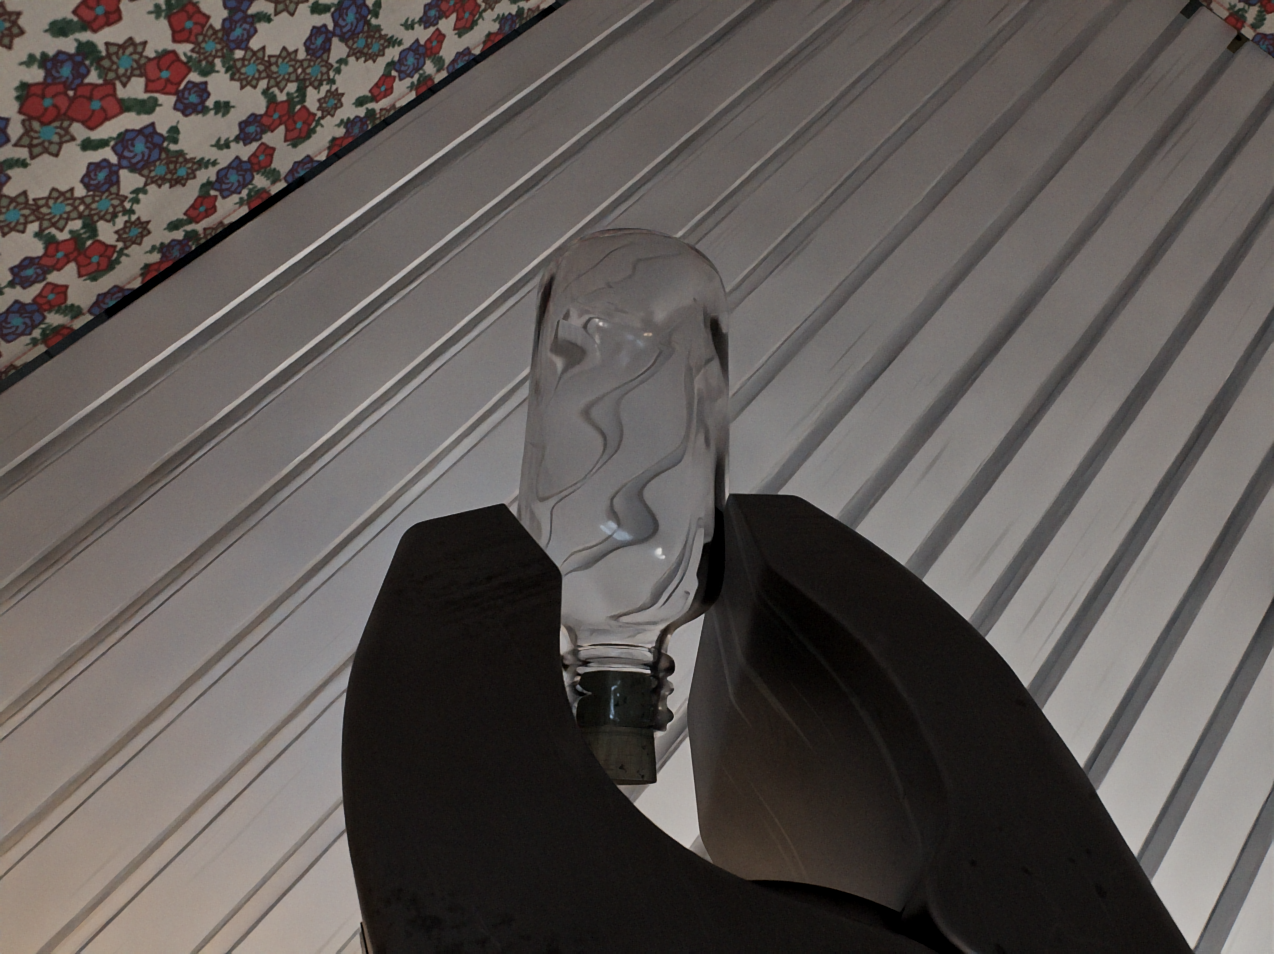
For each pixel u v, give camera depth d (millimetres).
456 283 406
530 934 72
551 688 95
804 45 508
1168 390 457
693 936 73
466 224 420
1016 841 84
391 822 79
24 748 312
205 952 311
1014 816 86
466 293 406
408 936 71
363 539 370
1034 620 398
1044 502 421
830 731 117
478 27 439
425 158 427
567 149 448
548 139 444
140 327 373
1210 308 482
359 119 417
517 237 421
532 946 71
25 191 303
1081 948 76
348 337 401
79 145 307
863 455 413
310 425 371
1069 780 90
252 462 362
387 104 425
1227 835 379
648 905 75
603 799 83
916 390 430
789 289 438
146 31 297
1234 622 416
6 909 295
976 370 455
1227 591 421
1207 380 464
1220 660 408
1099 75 531
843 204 462
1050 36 536
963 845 83
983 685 101
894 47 519
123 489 349
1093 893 80
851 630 108
